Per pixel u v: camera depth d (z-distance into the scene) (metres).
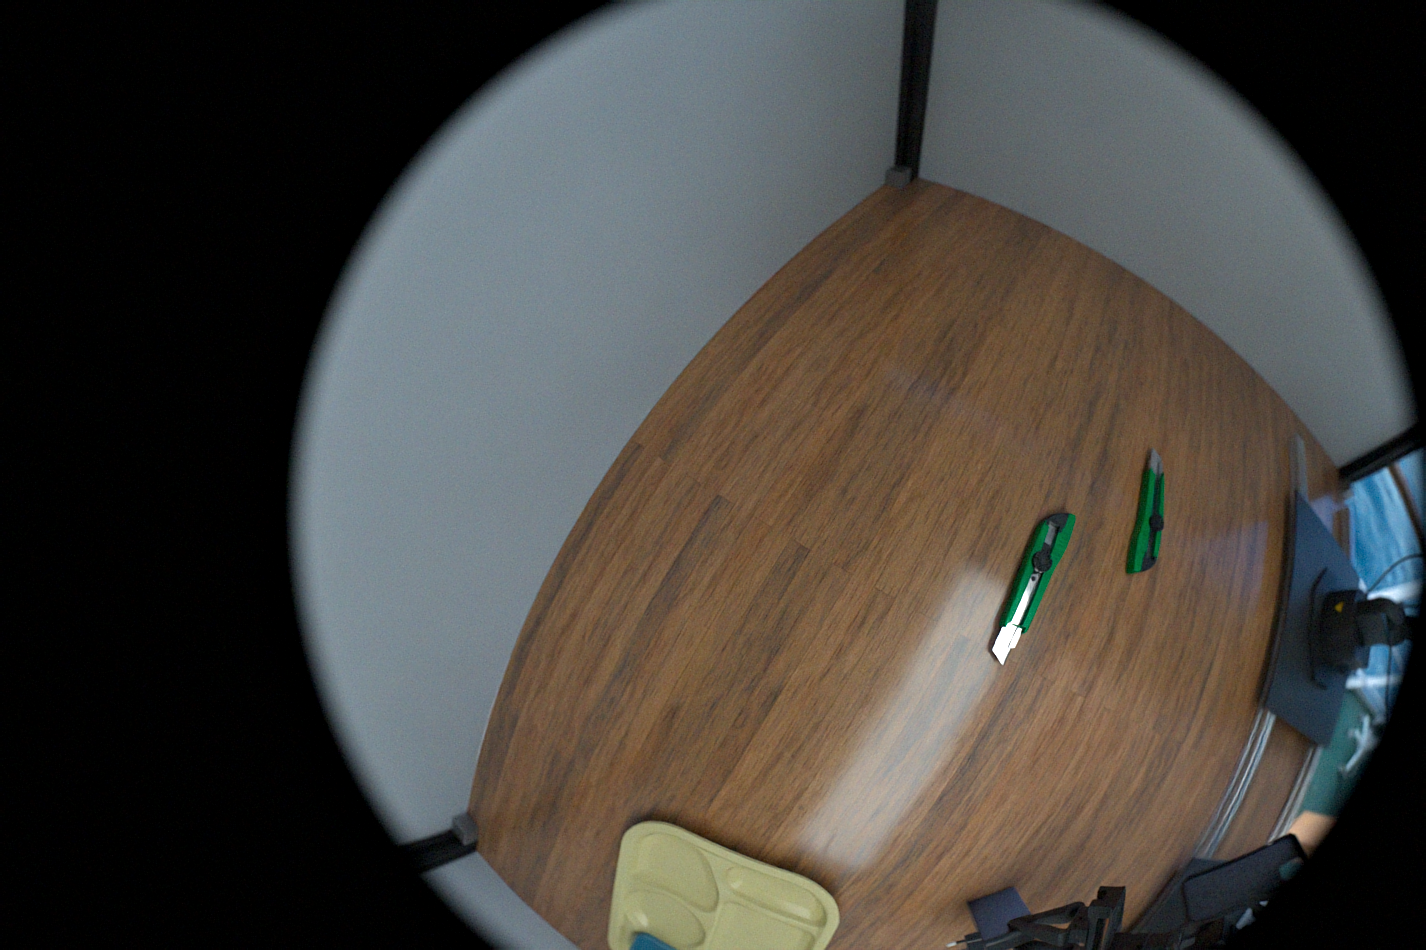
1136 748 0.325
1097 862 0.282
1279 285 0.317
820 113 0.334
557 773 0.313
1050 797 0.316
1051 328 0.480
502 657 0.338
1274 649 0.339
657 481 0.416
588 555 0.391
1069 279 0.516
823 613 0.377
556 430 0.316
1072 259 0.534
